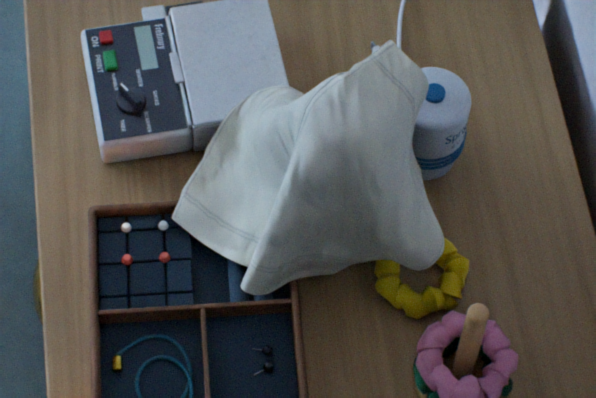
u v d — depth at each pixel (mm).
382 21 1425
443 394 1186
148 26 1371
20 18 2561
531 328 1271
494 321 1215
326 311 1274
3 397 2221
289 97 1309
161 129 1317
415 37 1417
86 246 1299
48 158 1342
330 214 1218
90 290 1248
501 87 1391
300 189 1167
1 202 2383
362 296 1282
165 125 1319
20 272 2323
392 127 1157
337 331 1265
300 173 1163
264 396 1227
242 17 1367
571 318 1276
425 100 1274
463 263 1275
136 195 1325
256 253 1193
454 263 1274
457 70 1400
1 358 2251
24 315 2287
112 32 1367
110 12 1423
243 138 1304
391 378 1245
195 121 1311
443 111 1269
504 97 1386
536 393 1242
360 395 1237
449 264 1276
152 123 1319
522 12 1435
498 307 1280
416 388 1234
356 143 1149
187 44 1351
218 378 1234
